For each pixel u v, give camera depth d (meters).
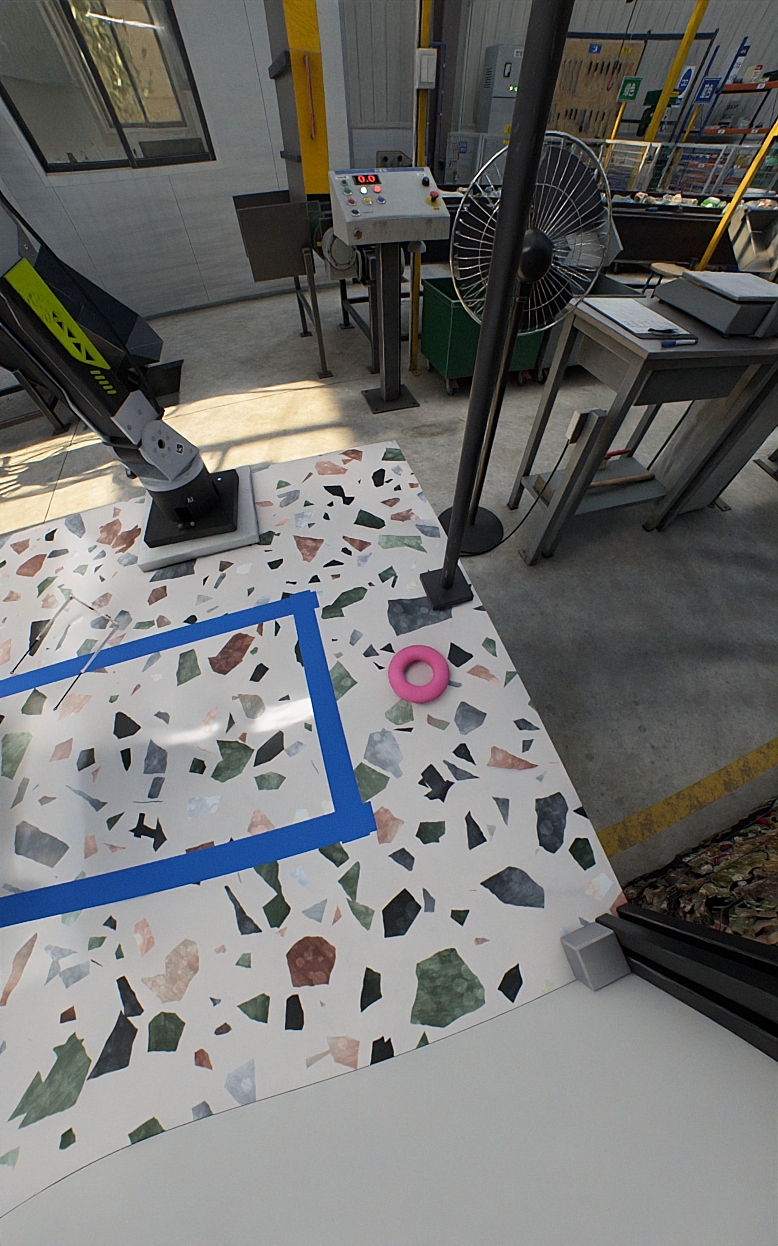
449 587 0.474
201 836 0.341
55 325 0.264
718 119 5.537
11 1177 0.218
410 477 0.609
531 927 0.305
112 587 0.495
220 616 0.470
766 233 2.202
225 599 0.483
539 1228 0.120
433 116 4.643
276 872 0.328
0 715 0.398
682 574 1.536
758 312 0.850
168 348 2.782
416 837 0.344
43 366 0.297
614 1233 0.113
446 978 0.287
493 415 1.160
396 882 0.325
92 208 2.417
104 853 0.329
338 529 0.547
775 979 0.149
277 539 0.538
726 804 1.065
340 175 1.314
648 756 1.149
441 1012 0.274
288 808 0.356
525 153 0.143
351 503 0.576
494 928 0.306
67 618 0.469
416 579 0.500
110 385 0.332
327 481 0.604
